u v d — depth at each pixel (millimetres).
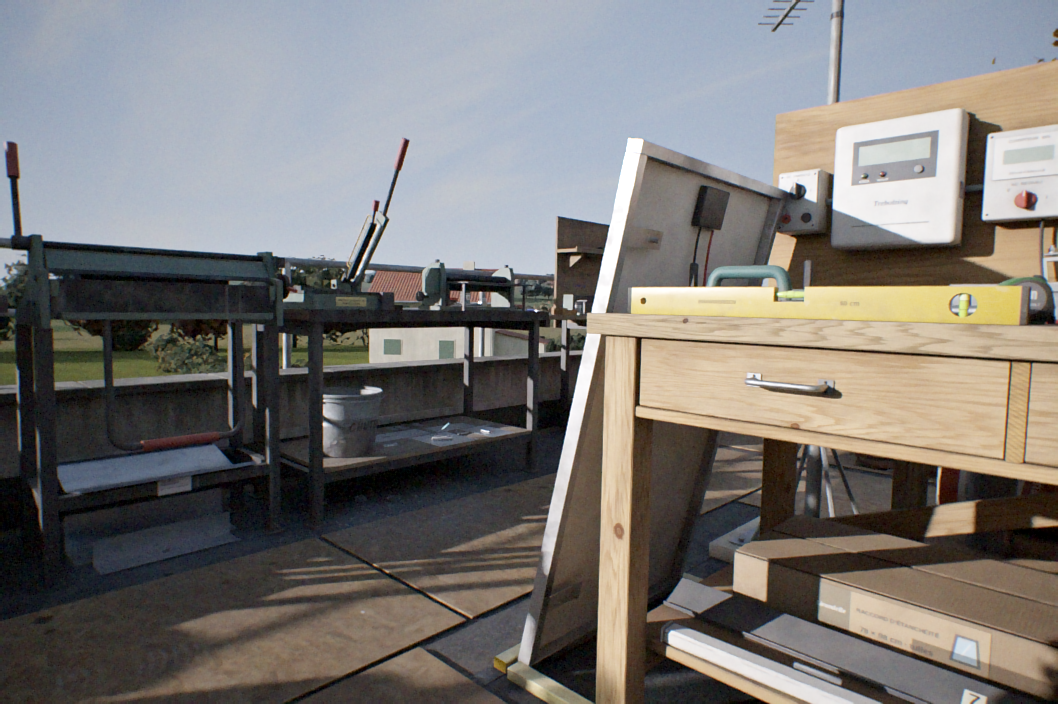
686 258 1478
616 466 1208
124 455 2310
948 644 1147
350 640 1582
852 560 1376
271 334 2272
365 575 1958
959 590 1238
